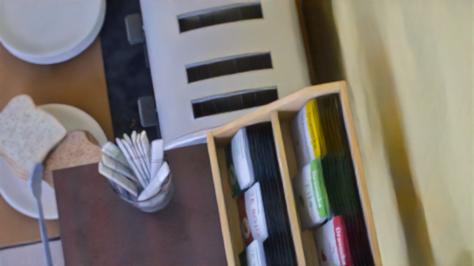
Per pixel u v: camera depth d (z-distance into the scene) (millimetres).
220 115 1465
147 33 1535
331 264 1046
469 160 754
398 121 1080
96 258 1148
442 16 755
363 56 1280
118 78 1674
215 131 1114
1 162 1632
